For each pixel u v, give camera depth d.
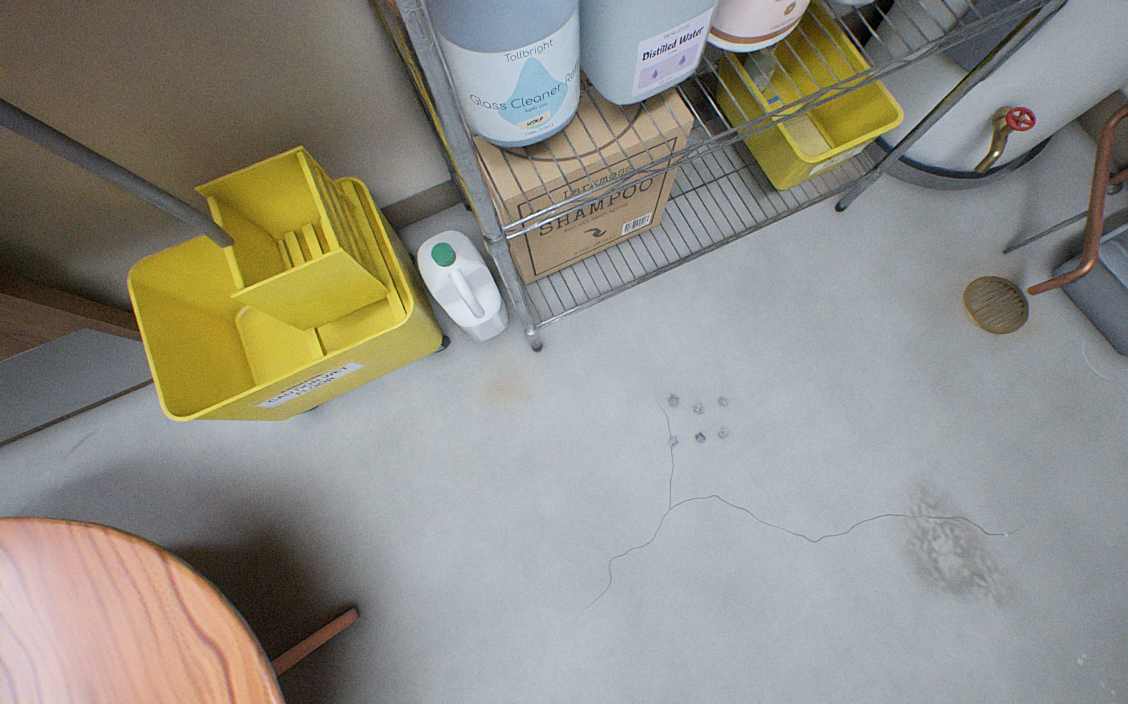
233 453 1.052
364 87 0.785
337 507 1.021
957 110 0.998
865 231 1.156
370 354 0.856
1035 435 1.034
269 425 1.066
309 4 0.640
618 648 0.948
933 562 0.977
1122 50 0.806
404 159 0.973
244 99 0.716
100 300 0.956
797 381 1.071
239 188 0.695
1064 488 1.008
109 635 0.591
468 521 1.011
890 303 1.111
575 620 0.962
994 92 0.935
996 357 1.077
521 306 0.774
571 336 1.104
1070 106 0.936
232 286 0.974
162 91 0.659
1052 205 1.164
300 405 0.943
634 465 1.033
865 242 1.149
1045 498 1.003
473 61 0.442
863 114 0.938
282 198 0.748
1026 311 1.097
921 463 1.024
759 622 0.955
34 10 0.529
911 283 1.122
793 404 1.059
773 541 0.991
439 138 0.916
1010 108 0.945
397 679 0.941
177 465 1.048
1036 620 0.949
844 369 1.076
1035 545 0.982
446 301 0.936
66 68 0.590
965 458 1.025
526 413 1.064
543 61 0.456
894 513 1.000
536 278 0.957
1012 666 0.931
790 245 1.150
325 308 0.757
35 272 0.834
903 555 0.981
